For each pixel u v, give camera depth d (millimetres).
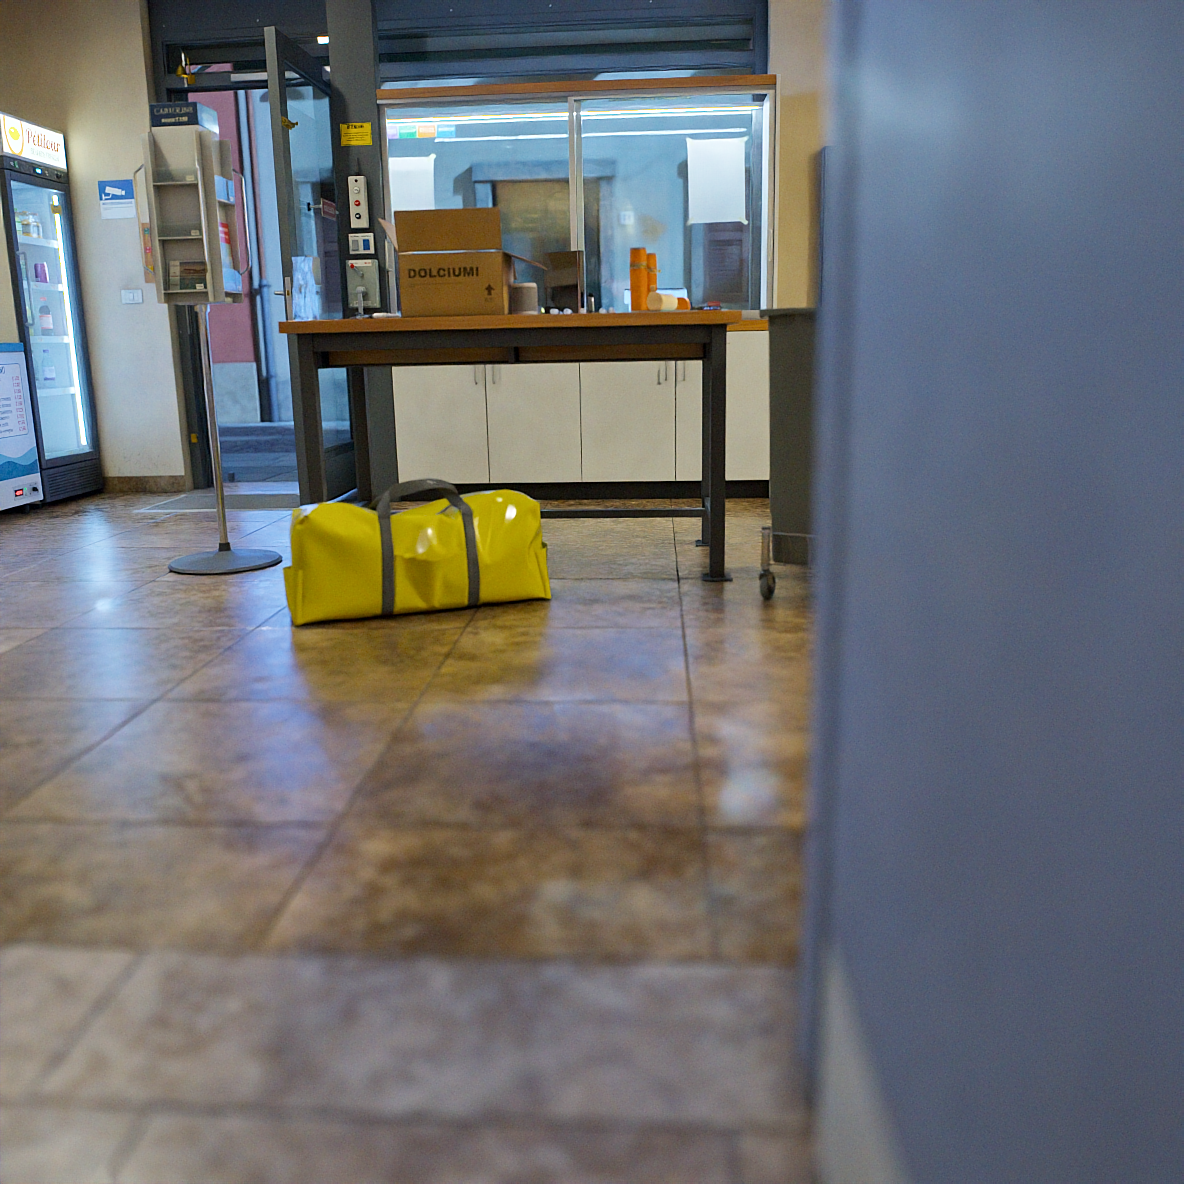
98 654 2808
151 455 5989
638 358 3687
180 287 3643
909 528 643
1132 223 336
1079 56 376
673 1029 1229
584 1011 1266
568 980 1329
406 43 5722
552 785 1919
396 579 3067
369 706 2360
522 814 1803
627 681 2497
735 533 4360
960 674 535
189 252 3638
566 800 1855
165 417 5932
